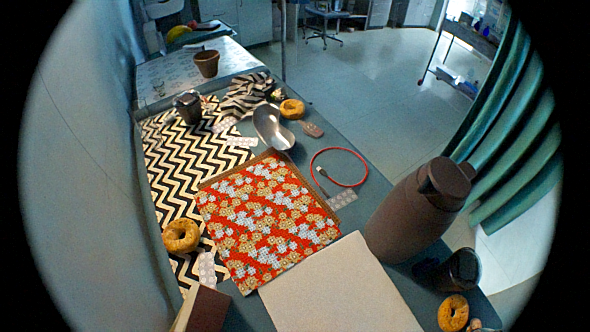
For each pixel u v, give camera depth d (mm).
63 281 137
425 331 326
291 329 340
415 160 1524
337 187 542
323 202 509
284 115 686
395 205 339
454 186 265
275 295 379
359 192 534
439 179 272
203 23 1413
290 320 351
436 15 3722
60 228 177
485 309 325
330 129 670
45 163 181
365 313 356
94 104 421
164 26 1894
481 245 1090
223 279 402
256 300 381
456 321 308
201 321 251
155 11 1668
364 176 564
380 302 367
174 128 667
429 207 281
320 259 423
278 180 541
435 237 308
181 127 669
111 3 733
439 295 370
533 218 1156
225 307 352
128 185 501
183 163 579
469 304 344
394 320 342
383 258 410
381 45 2906
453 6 3618
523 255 981
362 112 1844
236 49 1037
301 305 369
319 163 588
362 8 3107
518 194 631
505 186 668
